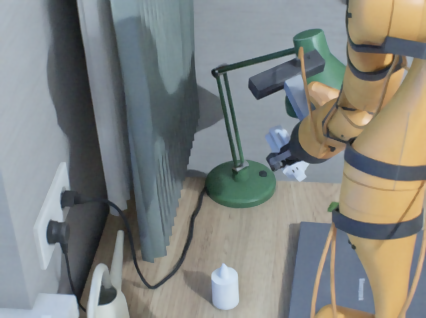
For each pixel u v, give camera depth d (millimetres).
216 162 2123
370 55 1077
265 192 1834
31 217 1420
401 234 1035
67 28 1568
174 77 1670
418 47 966
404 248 1051
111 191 1936
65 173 1560
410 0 948
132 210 1834
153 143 1497
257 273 1679
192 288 1656
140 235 1608
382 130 1015
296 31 1899
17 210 1355
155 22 1483
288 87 1459
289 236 1754
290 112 1565
